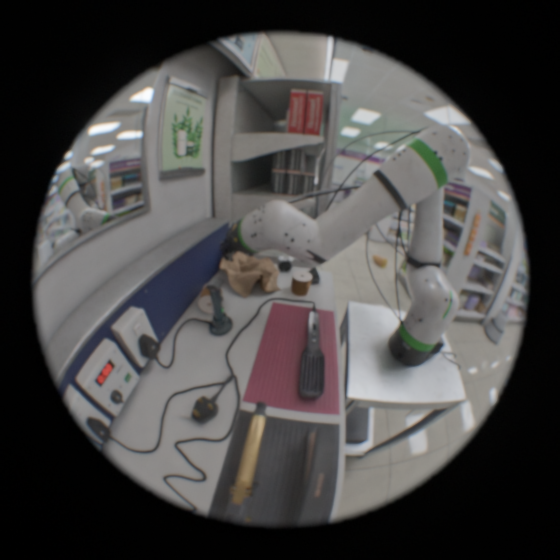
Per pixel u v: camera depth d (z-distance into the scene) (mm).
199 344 480
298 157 775
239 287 688
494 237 1550
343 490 596
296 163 792
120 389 255
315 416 341
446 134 201
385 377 437
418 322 424
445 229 1669
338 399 373
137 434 236
